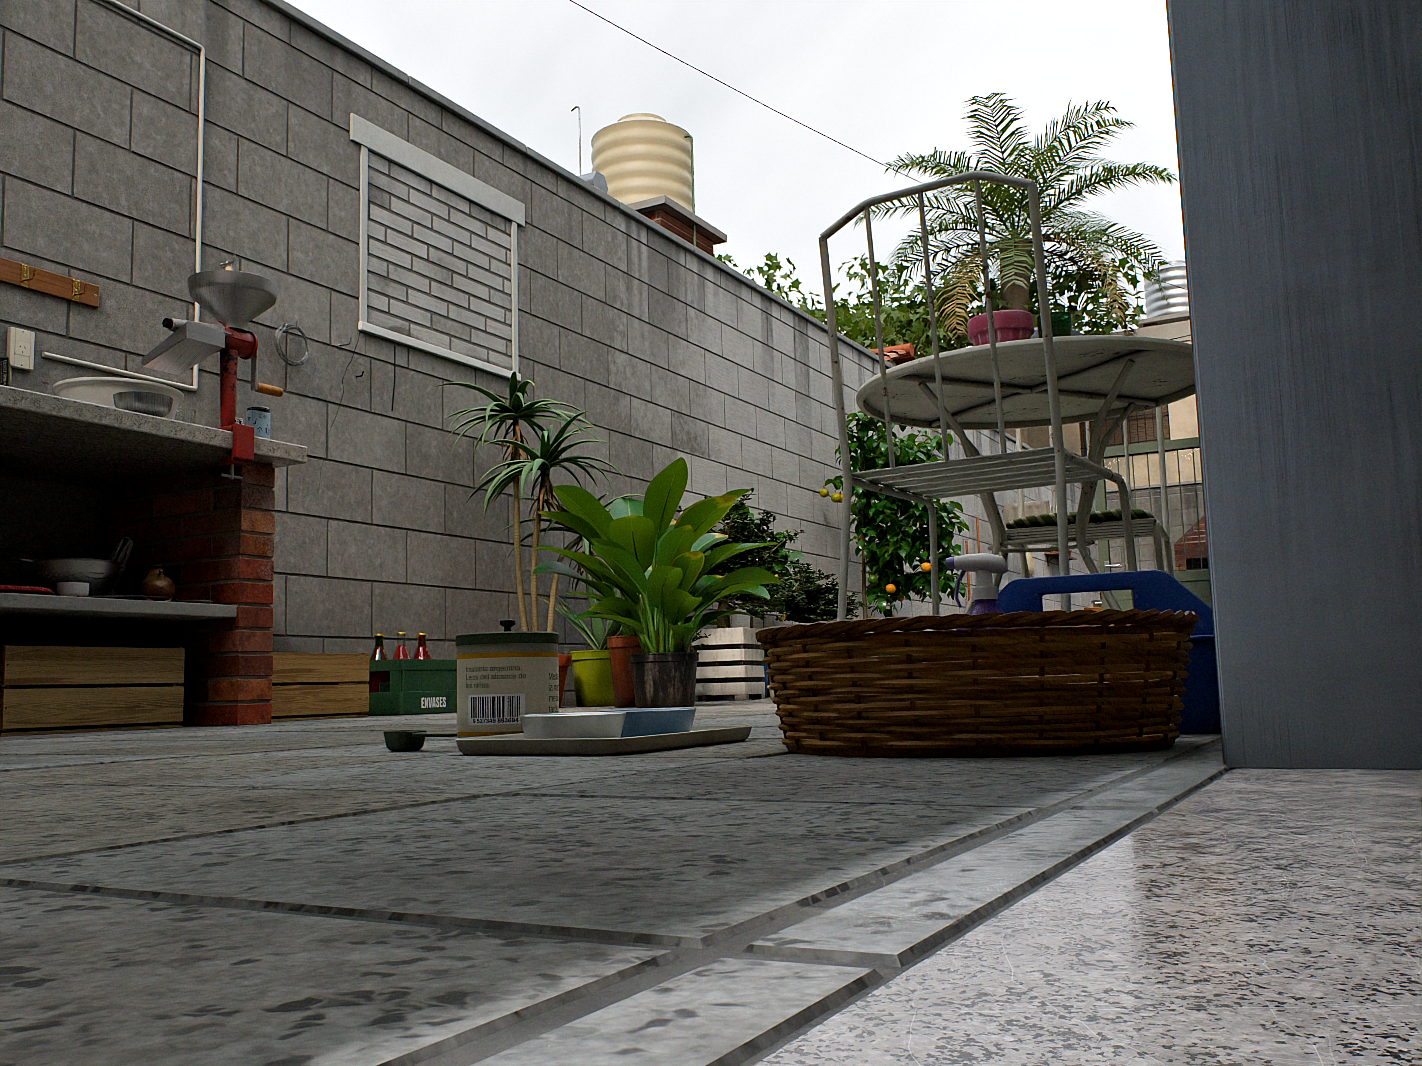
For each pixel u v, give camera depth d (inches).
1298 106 37.31
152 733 111.57
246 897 17.79
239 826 27.89
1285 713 36.04
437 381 202.68
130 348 152.92
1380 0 36.45
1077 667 44.61
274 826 28.31
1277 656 36.27
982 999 10.98
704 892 17.08
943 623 45.04
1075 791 31.10
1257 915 14.42
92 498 146.77
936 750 45.66
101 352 149.38
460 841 23.87
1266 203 37.52
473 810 30.21
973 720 44.91
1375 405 35.58
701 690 241.16
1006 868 18.52
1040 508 472.14
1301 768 35.72
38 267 143.18
